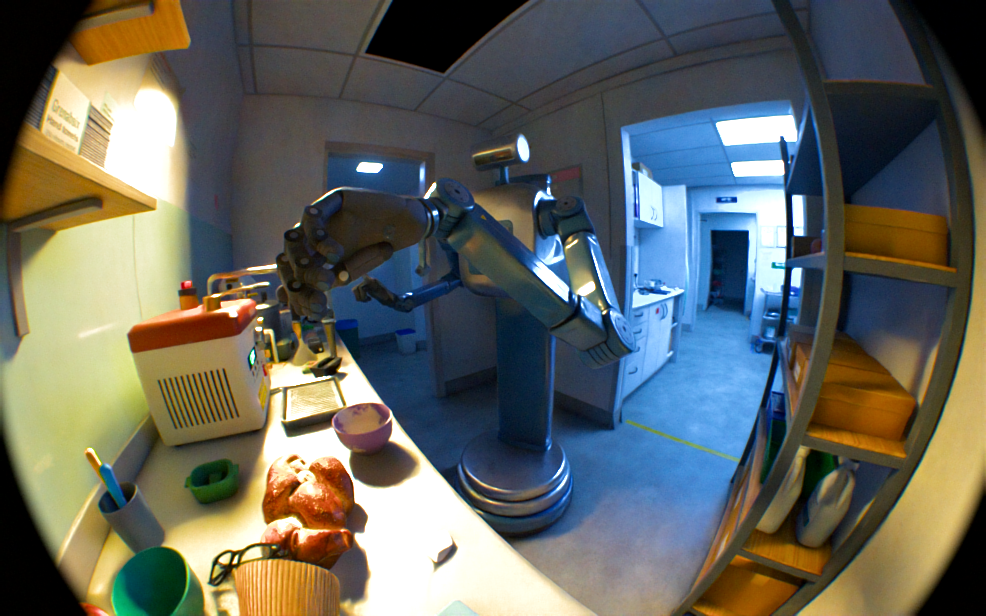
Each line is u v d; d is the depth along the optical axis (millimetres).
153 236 388
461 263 1010
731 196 3271
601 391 1875
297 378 716
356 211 288
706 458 1349
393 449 449
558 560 879
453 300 2377
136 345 245
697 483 1171
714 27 714
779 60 628
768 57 665
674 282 2841
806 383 335
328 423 509
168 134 370
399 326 4147
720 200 3421
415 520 299
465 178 2271
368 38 946
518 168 2187
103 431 146
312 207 229
